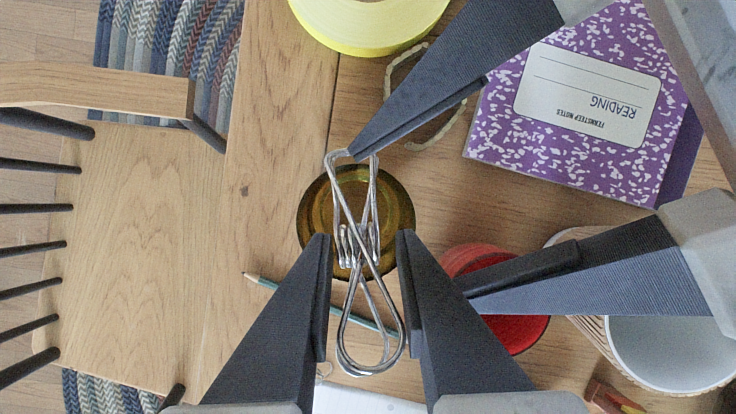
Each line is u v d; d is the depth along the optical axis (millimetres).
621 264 68
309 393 65
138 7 1028
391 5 288
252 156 317
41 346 627
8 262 1074
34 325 584
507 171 323
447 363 59
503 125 309
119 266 621
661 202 317
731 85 54
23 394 1102
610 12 305
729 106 55
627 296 70
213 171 613
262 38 311
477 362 59
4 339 541
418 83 72
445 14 313
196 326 631
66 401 1101
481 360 59
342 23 289
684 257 63
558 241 305
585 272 72
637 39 307
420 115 76
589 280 72
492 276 85
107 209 614
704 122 64
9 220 1066
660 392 222
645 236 71
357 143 83
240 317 327
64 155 606
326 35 289
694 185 327
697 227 63
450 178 322
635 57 308
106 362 632
